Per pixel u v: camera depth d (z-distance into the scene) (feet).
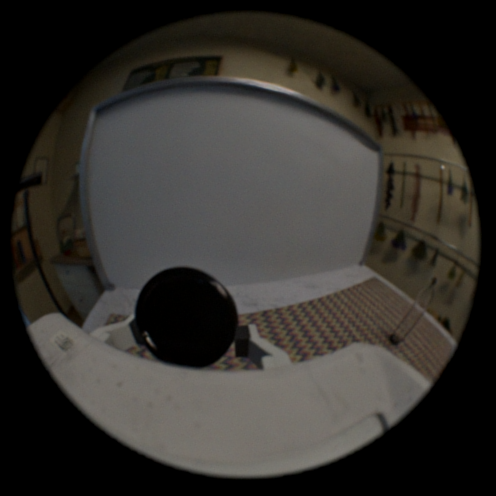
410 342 0.637
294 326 1.347
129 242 1.434
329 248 2.200
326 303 1.647
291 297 1.806
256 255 1.908
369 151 1.679
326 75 2.199
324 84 2.437
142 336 0.192
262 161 1.472
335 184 1.783
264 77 2.255
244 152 1.392
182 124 1.104
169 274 0.259
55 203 1.785
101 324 0.934
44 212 1.319
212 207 1.551
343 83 2.347
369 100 2.615
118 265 1.485
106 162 0.983
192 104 1.019
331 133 1.458
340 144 1.548
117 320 1.085
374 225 2.237
